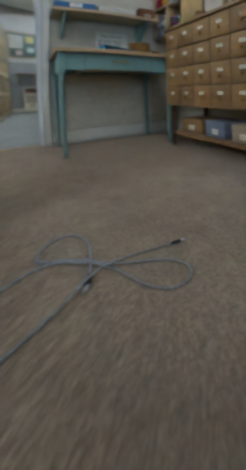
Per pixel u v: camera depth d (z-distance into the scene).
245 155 1.634
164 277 0.538
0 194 1.011
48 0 1.859
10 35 5.139
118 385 0.388
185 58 1.737
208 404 0.364
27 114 4.982
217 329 0.415
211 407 0.363
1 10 5.094
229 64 1.391
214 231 0.754
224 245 0.679
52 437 0.384
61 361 0.427
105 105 2.249
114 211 0.877
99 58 1.710
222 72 1.441
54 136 1.954
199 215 0.858
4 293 0.556
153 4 2.519
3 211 0.869
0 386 0.438
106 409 0.379
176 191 1.069
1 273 0.605
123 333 0.426
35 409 0.405
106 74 2.182
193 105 1.695
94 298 0.486
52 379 0.417
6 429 0.406
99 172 1.320
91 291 0.501
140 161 1.537
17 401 0.418
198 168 1.379
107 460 0.360
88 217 0.814
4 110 4.490
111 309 0.462
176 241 0.684
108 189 1.086
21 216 0.816
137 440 0.360
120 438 0.364
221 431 0.354
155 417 0.365
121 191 1.068
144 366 0.393
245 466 0.345
